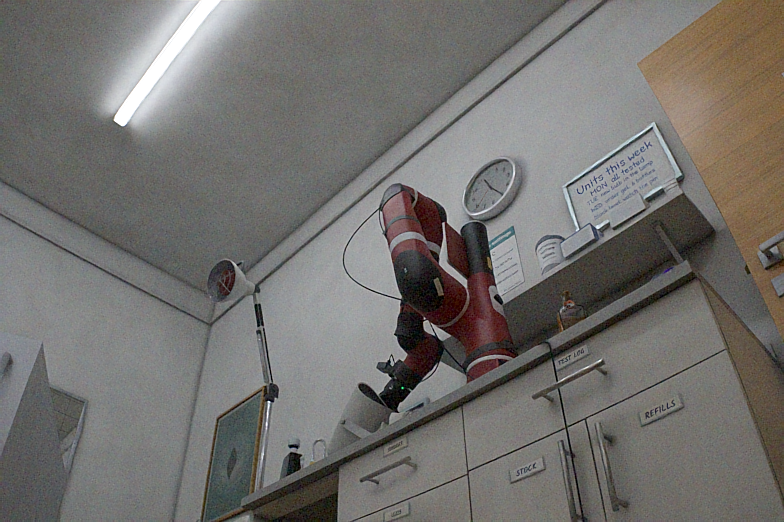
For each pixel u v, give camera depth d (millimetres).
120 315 3980
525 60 3007
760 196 1545
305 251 3873
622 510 1028
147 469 3554
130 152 3664
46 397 1941
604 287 1958
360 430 1733
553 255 2001
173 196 3925
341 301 3248
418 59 3270
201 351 4312
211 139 3616
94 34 3090
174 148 3654
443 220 2030
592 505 1077
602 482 1086
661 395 1083
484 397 1412
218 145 3649
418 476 1442
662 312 1166
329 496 1845
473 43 3202
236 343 3994
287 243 4146
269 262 4222
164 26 3084
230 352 3998
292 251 3965
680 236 1797
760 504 855
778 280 1393
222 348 4129
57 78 3267
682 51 2017
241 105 3454
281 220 4094
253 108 3471
